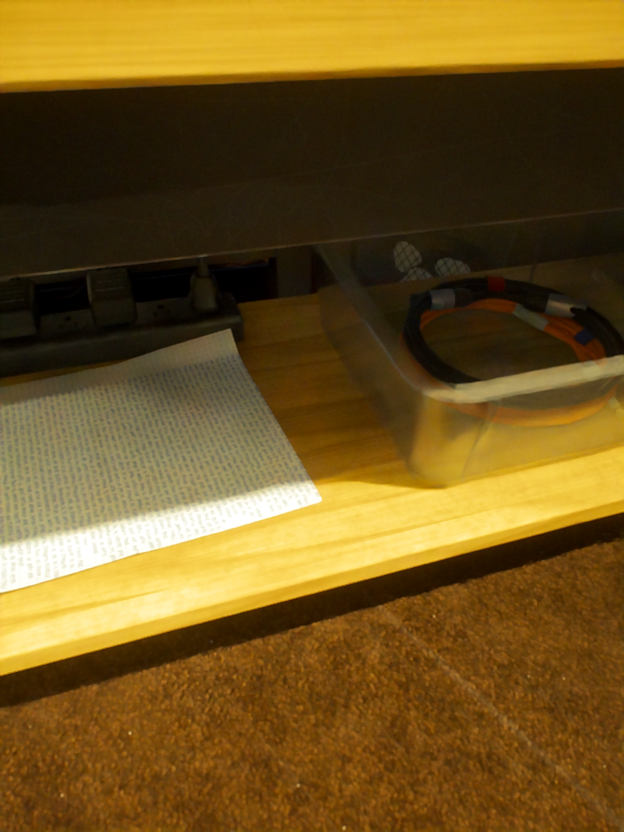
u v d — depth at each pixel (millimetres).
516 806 412
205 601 374
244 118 207
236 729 443
